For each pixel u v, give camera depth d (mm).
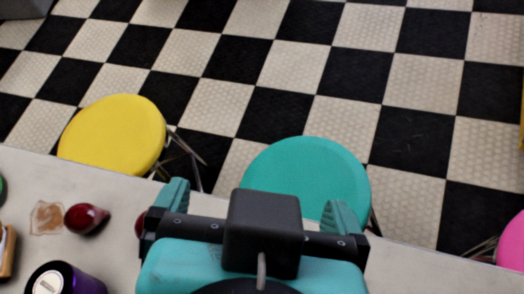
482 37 1986
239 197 190
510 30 1975
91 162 1224
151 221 217
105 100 1339
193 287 167
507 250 903
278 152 1121
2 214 871
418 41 2046
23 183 901
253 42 2255
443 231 1586
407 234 1606
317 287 174
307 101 1998
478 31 2007
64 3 2750
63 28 2624
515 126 1737
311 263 188
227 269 174
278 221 175
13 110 2350
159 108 2153
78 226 768
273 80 2100
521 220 928
